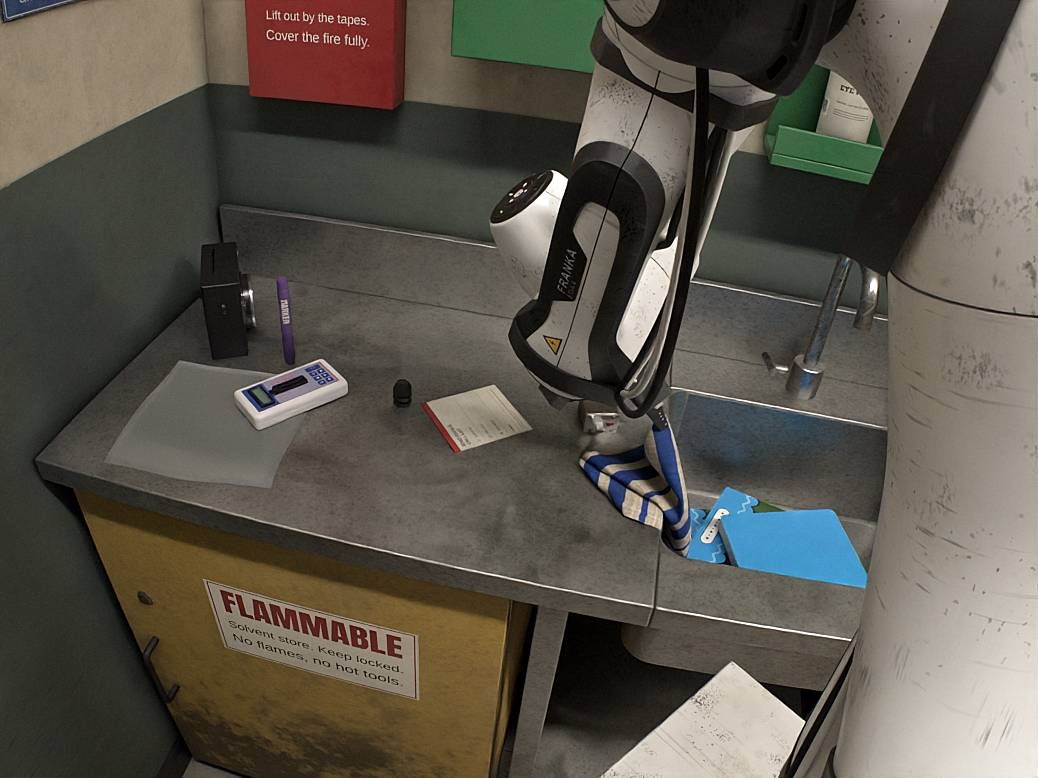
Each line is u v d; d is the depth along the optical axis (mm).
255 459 875
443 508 842
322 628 944
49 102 754
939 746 212
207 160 1122
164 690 1102
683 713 629
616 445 957
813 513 1030
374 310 1173
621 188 413
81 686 995
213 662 1071
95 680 1032
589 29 804
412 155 1081
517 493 871
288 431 921
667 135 394
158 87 952
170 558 931
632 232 432
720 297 1091
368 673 985
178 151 1038
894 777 218
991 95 167
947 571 222
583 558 799
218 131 1115
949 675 217
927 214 197
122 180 925
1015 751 198
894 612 243
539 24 812
